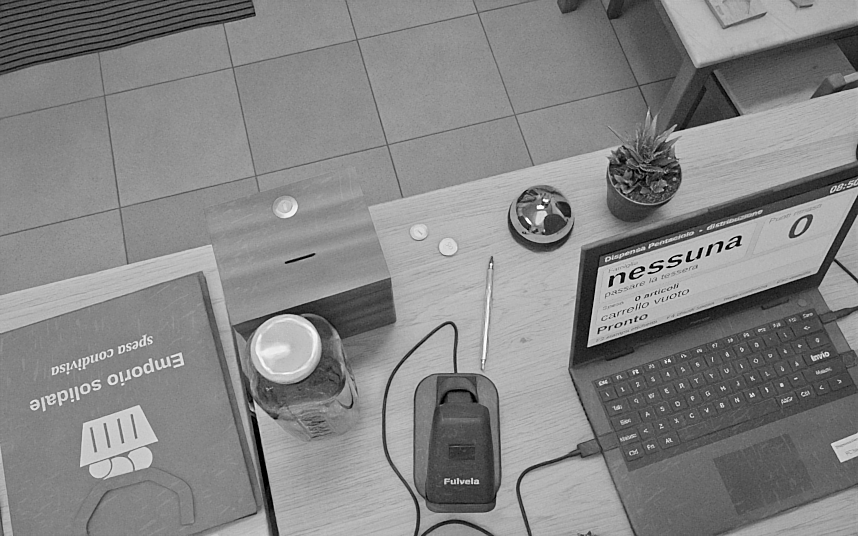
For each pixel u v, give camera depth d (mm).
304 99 1953
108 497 850
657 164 908
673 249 767
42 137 1915
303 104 1948
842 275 956
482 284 954
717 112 1935
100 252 1801
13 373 901
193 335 917
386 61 1994
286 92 1961
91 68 1989
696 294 853
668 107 1605
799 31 1435
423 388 893
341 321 870
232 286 793
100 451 869
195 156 1894
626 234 726
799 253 853
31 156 1895
